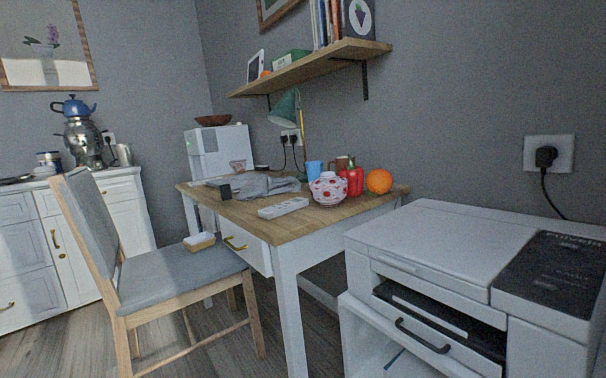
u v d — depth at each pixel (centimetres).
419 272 46.8
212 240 120.8
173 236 221.5
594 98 52.6
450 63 72.2
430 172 83.0
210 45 206.3
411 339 49.8
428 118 80.1
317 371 106.5
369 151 100.9
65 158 176.7
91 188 96.1
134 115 197.7
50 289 146.2
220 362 115.8
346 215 70.0
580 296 33.7
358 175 78.2
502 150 66.6
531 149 60.6
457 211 66.8
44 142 169.9
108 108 188.0
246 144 171.9
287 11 119.0
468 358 42.0
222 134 161.9
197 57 220.4
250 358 116.2
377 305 56.2
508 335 37.2
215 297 163.3
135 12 192.5
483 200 72.4
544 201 62.0
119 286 96.9
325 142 120.2
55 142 173.0
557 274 38.4
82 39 174.8
